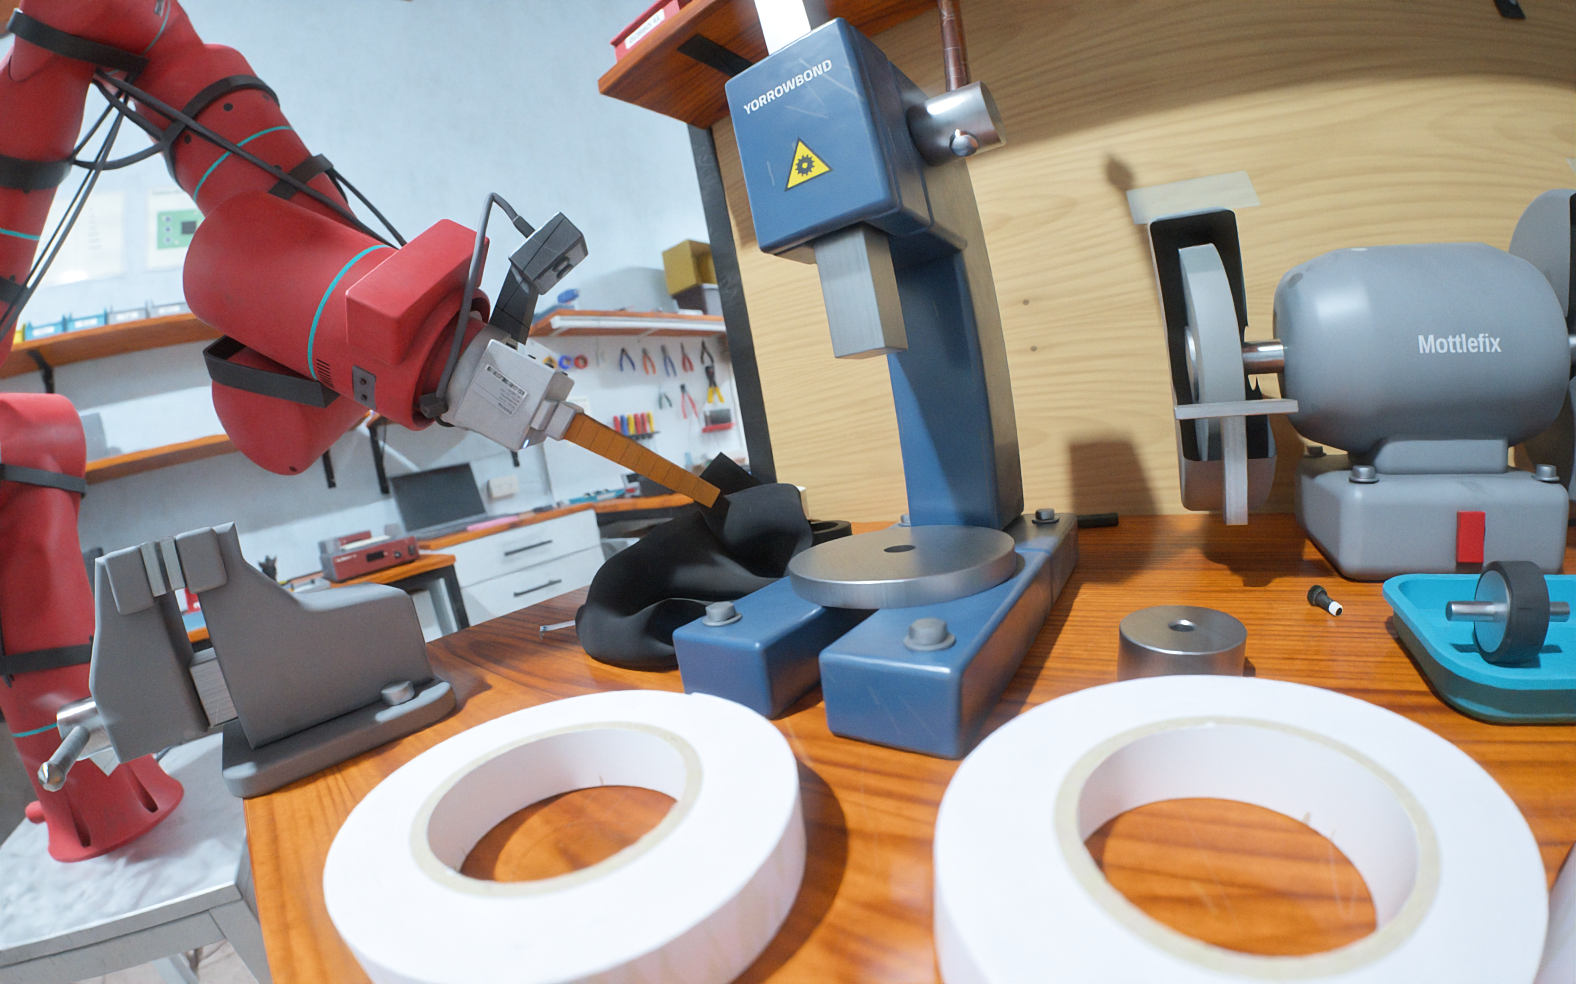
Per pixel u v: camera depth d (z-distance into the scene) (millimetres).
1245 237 304
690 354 2819
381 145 1641
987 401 294
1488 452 135
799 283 604
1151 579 278
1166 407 392
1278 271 295
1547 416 101
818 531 365
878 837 142
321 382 290
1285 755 97
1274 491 342
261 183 297
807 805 163
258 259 240
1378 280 157
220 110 257
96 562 167
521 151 2078
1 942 158
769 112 219
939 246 261
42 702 274
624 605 336
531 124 2097
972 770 126
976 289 290
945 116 208
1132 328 393
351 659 255
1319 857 80
